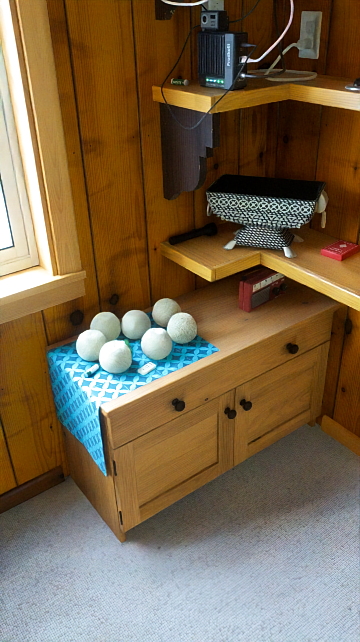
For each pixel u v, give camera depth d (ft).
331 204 5.447
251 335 5.276
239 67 4.378
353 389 6.026
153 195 5.297
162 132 5.035
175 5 4.417
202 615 4.722
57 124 4.415
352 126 4.967
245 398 5.492
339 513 5.574
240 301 5.647
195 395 5.016
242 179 5.472
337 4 4.699
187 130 4.731
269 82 4.761
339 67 4.880
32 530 5.516
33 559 5.236
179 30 4.773
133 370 4.851
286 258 5.169
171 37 4.754
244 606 4.778
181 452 5.279
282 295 5.921
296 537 5.350
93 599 4.876
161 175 5.260
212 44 4.406
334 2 4.715
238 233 5.372
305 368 5.976
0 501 5.634
